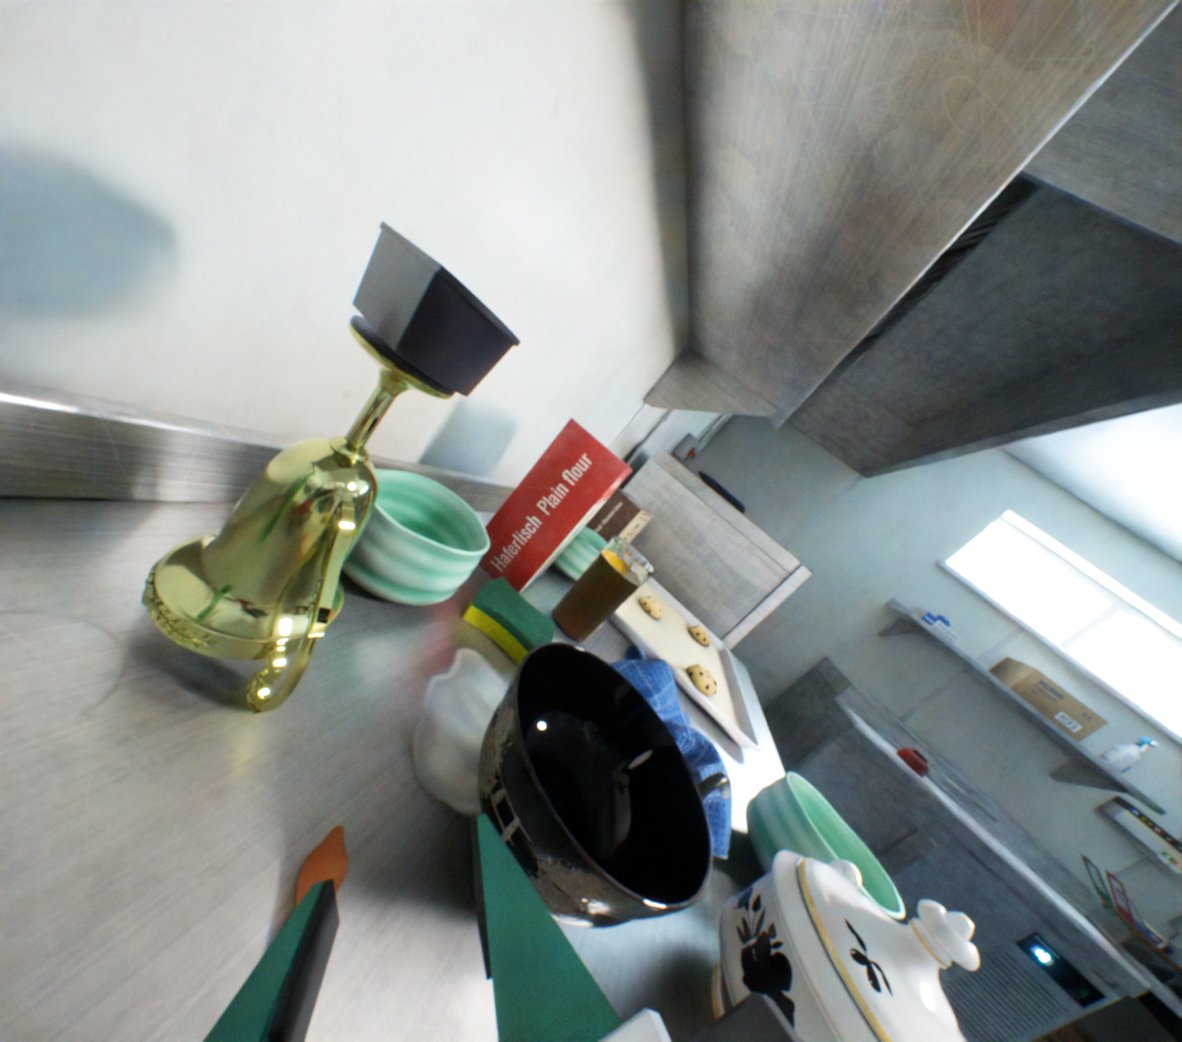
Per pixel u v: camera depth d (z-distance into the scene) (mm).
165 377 230
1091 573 2081
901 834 1714
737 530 1041
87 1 139
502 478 666
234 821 146
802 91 294
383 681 238
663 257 549
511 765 171
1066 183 675
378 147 229
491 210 309
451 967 155
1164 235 637
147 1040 103
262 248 222
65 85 147
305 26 178
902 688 2303
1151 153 640
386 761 202
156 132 169
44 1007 97
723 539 1051
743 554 1035
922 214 306
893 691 2318
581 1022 58
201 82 168
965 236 1126
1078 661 2025
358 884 156
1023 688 1941
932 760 1898
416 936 155
